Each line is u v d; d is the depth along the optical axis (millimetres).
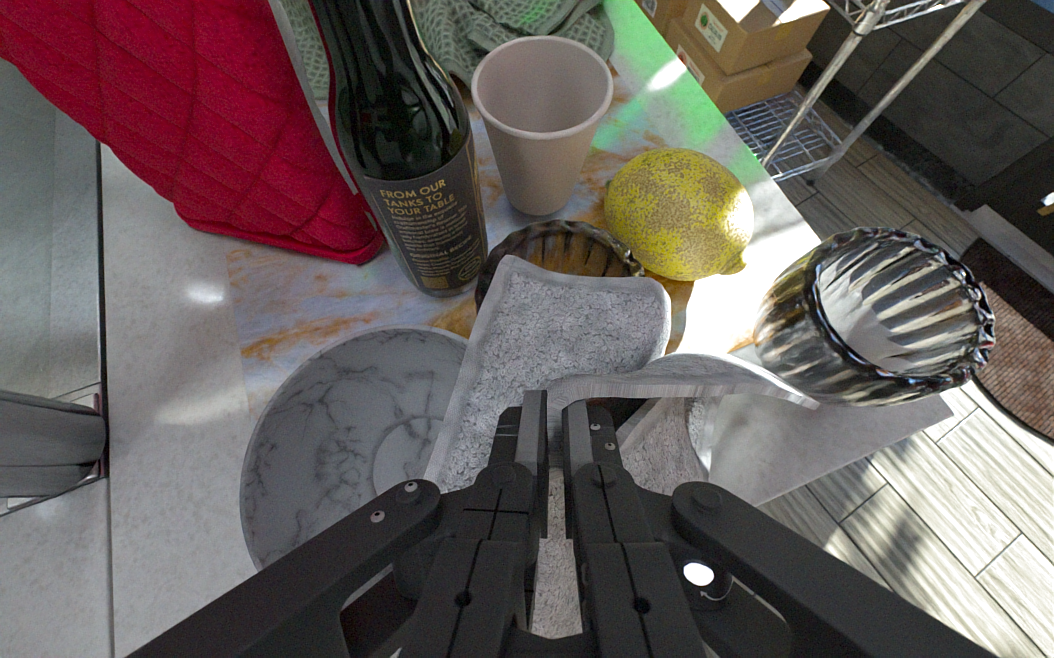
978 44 1152
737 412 255
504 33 363
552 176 259
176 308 288
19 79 375
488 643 51
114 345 279
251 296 289
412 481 87
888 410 253
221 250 304
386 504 81
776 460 244
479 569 60
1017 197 1271
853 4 1342
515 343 179
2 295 294
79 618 222
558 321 182
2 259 305
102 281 301
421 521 77
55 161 339
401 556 79
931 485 1081
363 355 223
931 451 1111
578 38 360
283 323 282
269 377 268
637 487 89
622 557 61
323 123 207
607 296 187
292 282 293
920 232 1357
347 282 292
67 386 269
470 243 235
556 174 258
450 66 325
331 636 67
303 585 65
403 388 243
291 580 66
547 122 294
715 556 70
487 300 187
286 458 208
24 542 236
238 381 268
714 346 270
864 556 1027
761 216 306
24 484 218
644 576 58
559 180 266
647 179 238
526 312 185
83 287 295
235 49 149
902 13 1253
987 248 1320
